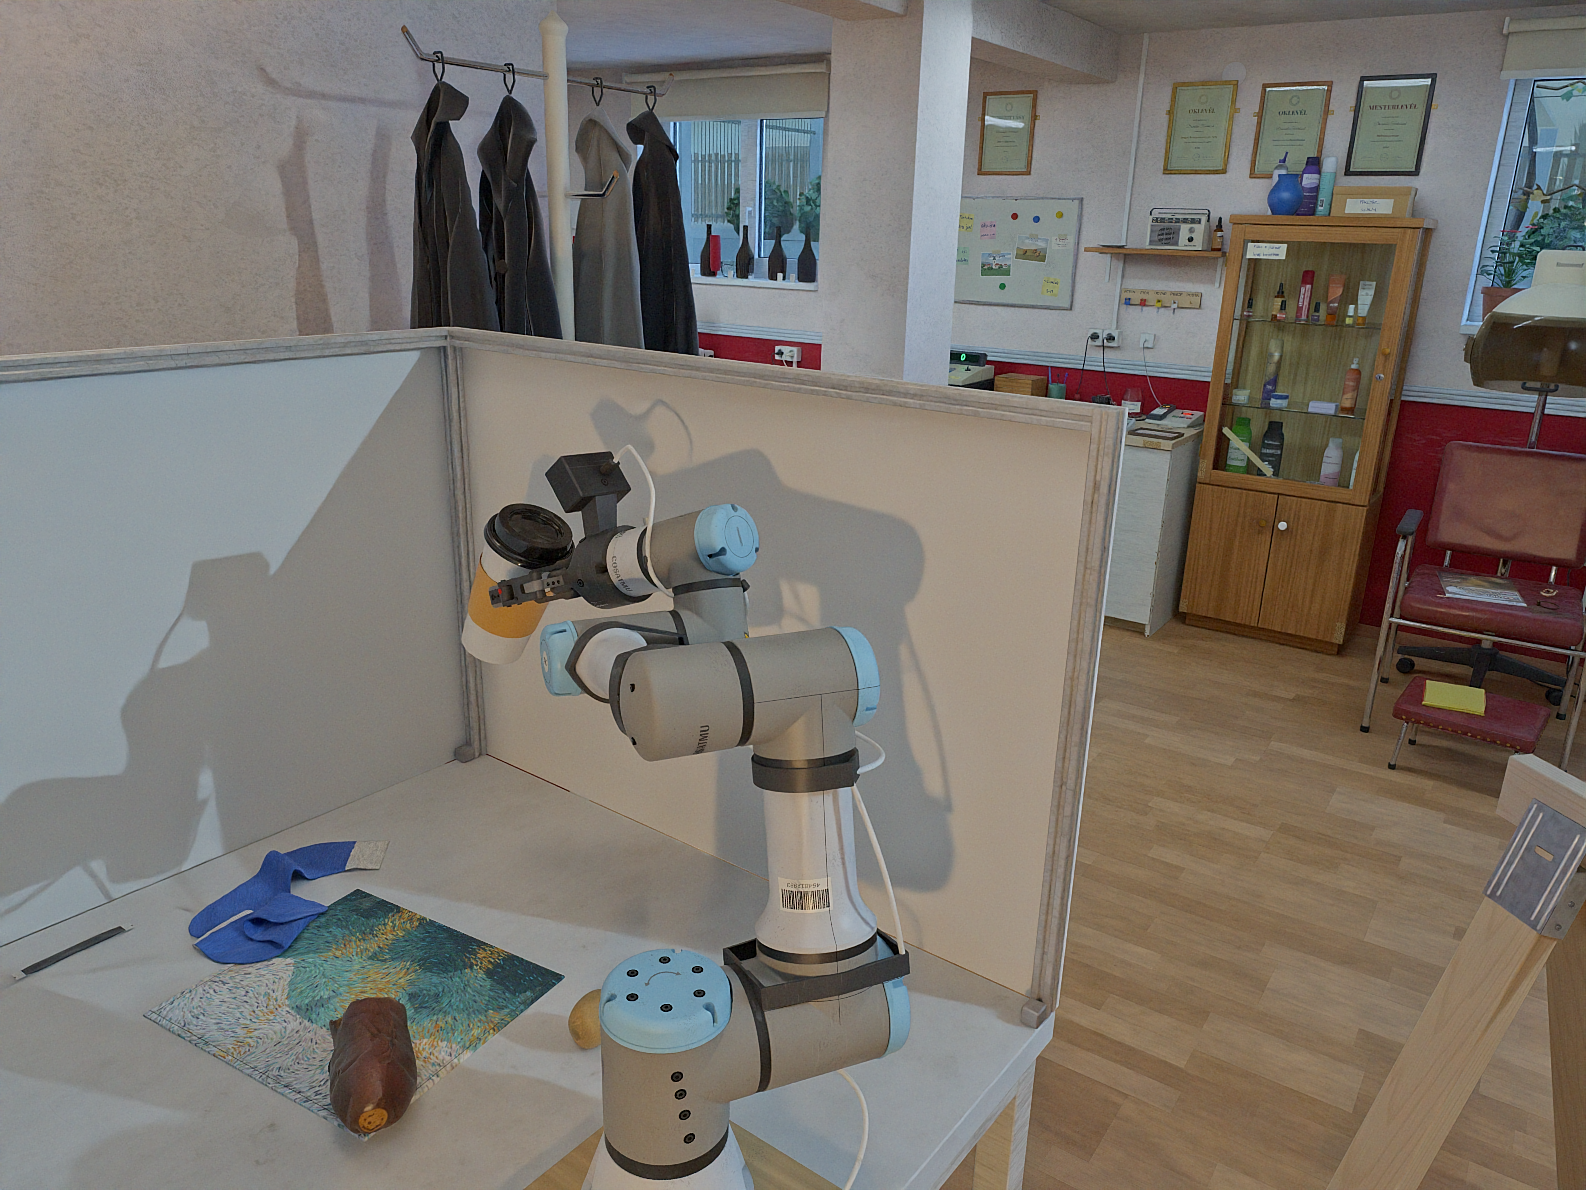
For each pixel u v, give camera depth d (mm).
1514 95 3973
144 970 1128
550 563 1140
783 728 788
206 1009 1072
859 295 3498
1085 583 969
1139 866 2815
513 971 1137
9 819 1140
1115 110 4546
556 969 1147
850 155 3402
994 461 1012
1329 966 2450
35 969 1119
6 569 1092
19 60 1519
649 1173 781
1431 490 4229
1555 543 3623
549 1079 1001
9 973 1118
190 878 1284
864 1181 903
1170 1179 1889
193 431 1205
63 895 1197
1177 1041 2211
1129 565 4350
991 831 1106
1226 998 2339
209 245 1771
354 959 1149
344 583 1385
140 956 1149
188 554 1227
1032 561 1012
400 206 2033
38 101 1546
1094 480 939
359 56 1913
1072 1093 2071
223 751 1306
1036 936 1102
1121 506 4312
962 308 5121
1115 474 940
